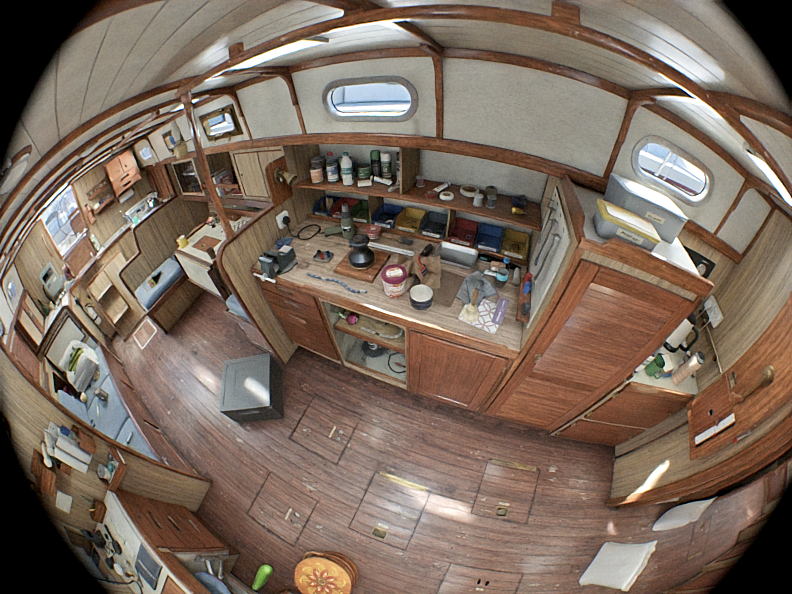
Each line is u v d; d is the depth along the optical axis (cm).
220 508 102.5
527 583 75.3
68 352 84.0
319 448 145.2
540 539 97.1
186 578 27.3
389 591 79.6
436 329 105.3
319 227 158.5
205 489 107.3
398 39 56.9
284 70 81.3
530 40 40.5
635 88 42.9
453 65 69.5
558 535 96.2
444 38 53.2
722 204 50.0
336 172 141.7
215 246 179.6
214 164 190.0
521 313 96.1
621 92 49.8
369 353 180.0
